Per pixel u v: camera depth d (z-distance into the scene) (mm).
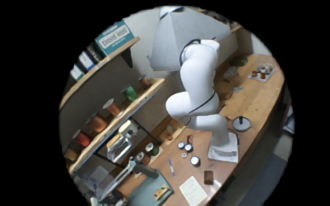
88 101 609
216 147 570
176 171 686
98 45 387
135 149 924
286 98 1240
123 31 417
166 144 877
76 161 491
